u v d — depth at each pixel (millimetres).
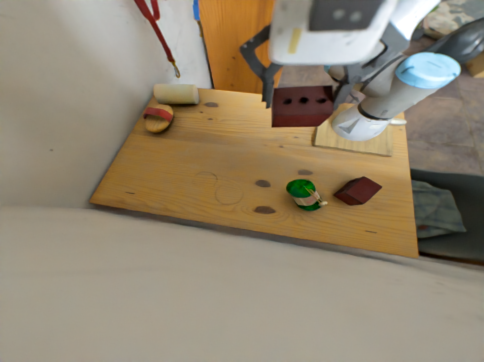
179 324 68
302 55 172
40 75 294
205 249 204
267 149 476
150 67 539
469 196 916
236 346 61
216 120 517
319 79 1420
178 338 60
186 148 483
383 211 405
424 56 292
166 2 535
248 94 554
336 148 462
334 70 371
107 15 375
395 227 392
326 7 107
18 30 257
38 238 144
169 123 490
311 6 117
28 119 294
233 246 253
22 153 297
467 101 1299
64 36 312
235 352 58
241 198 425
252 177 445
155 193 435
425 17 1685
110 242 167
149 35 503
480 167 1100
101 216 344
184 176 451
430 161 1120
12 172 291
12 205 298
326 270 198
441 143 1172
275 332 72
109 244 160
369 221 398
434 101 1305
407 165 448
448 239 890
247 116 520
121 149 486
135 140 497
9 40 252
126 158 475
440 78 274
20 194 309
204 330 66
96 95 397
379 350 72
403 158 456
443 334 94
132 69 475
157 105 497
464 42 1200
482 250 744
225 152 475
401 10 267
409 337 85
